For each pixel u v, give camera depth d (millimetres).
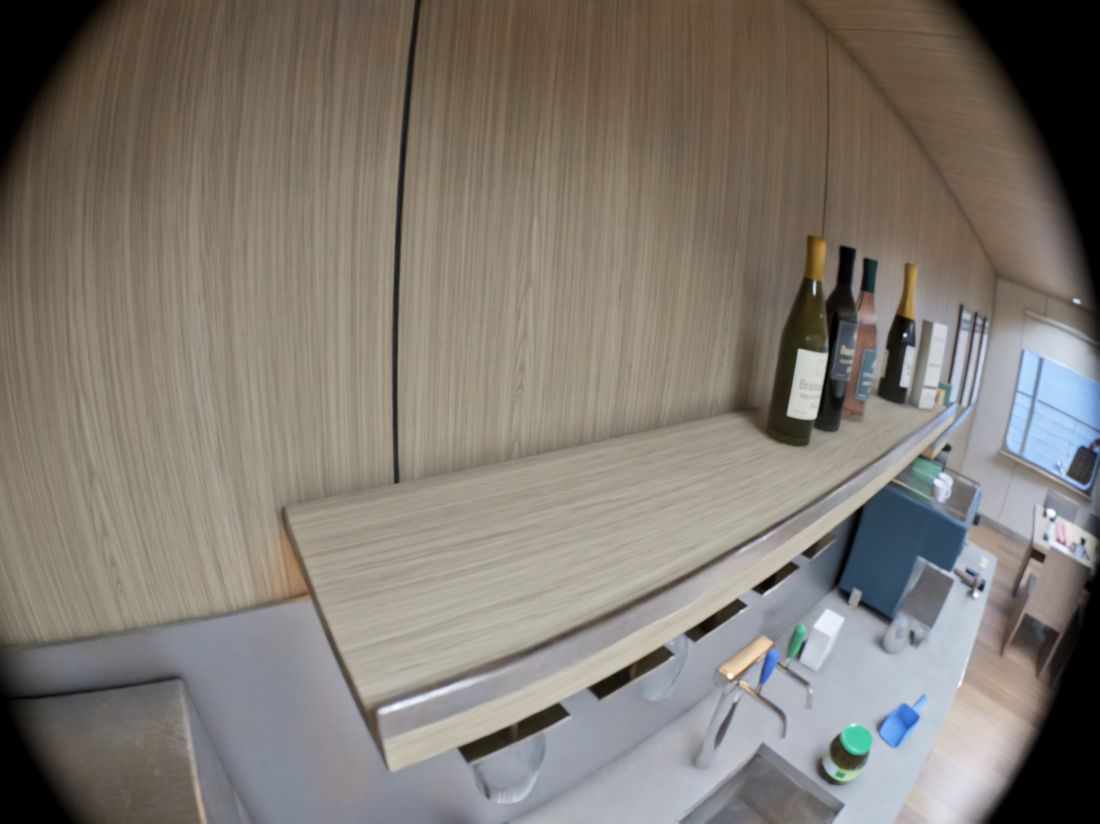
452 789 775
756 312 858
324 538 441
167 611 440
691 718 1194
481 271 546
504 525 493
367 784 661
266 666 517
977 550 1895
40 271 283
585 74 534
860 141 966
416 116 450
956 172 1353
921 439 831
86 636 382
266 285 424
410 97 440
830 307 778
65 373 325
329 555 419
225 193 374
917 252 1414
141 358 371
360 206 451
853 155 956
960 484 1508
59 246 290
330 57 382
